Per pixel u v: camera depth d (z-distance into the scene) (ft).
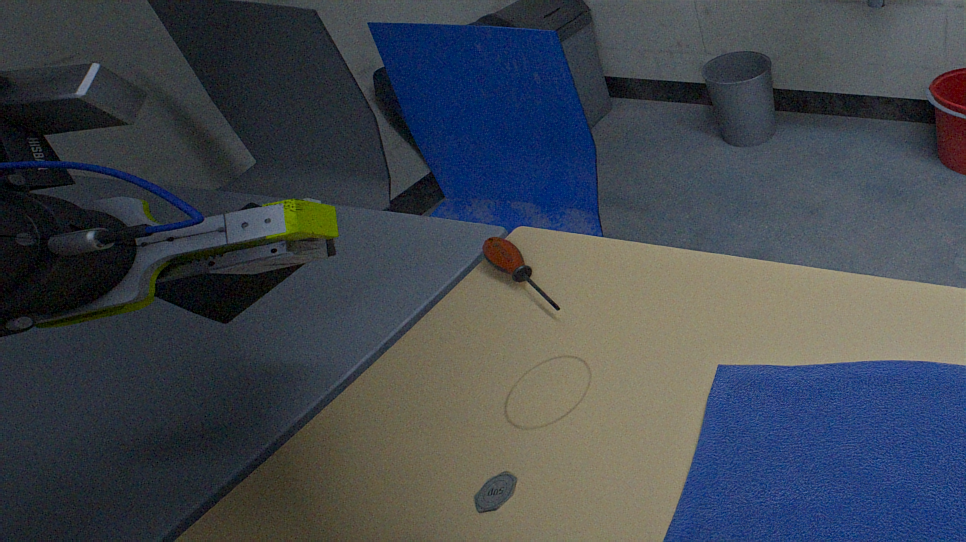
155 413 1.569
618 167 6.451
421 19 5.723
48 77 1.027
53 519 1.381
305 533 1.305
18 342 1.789
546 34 2.950
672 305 1.764
